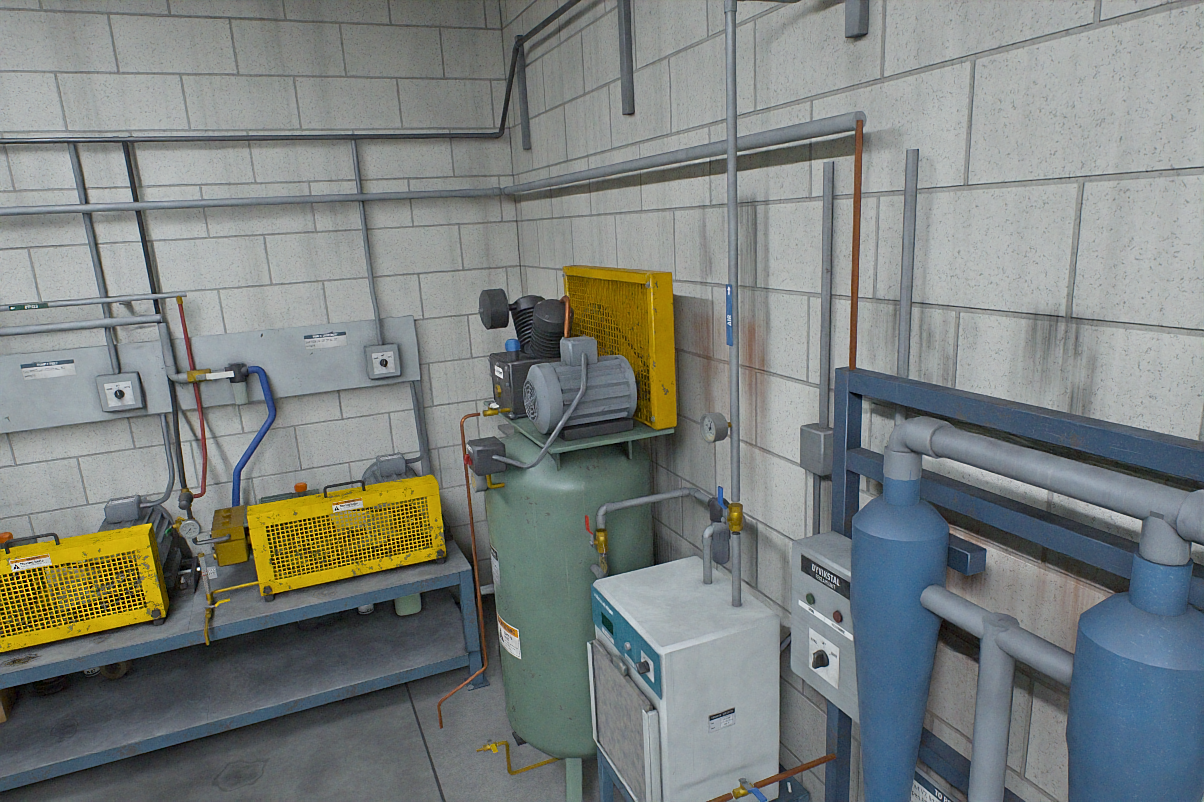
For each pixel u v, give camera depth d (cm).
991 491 132.3
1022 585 129.2
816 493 171.9
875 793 135.8
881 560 121.4
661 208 225.5
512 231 352.9
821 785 193.1
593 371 203.5
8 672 243.5
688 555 242.6
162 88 288.7
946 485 130.1
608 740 195.8
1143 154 101.7
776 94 169.6
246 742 284.3
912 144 136.9
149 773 270.4
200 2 287.8
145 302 301.1
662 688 164.8
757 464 198.5
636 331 210.1
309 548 290.7
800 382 176.9
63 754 258.0
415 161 329.9
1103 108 105.6
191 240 302.9
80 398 294.0
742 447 203.9
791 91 164.8
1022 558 128.5
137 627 267.1
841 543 152.2
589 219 275.7
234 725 275.6
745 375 197.5
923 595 120.6
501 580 227.9
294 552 295.9
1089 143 108.1
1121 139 104.0
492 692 306.6
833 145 155.4
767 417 191.2
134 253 296.2
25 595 250.5
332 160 316.9
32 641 254.0
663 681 164.3
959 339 133.8
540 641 222.9
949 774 139.0
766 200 178.5
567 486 209.6
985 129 123.0
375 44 314.2
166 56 287.1
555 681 225.0
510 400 228.3
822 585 147.6
